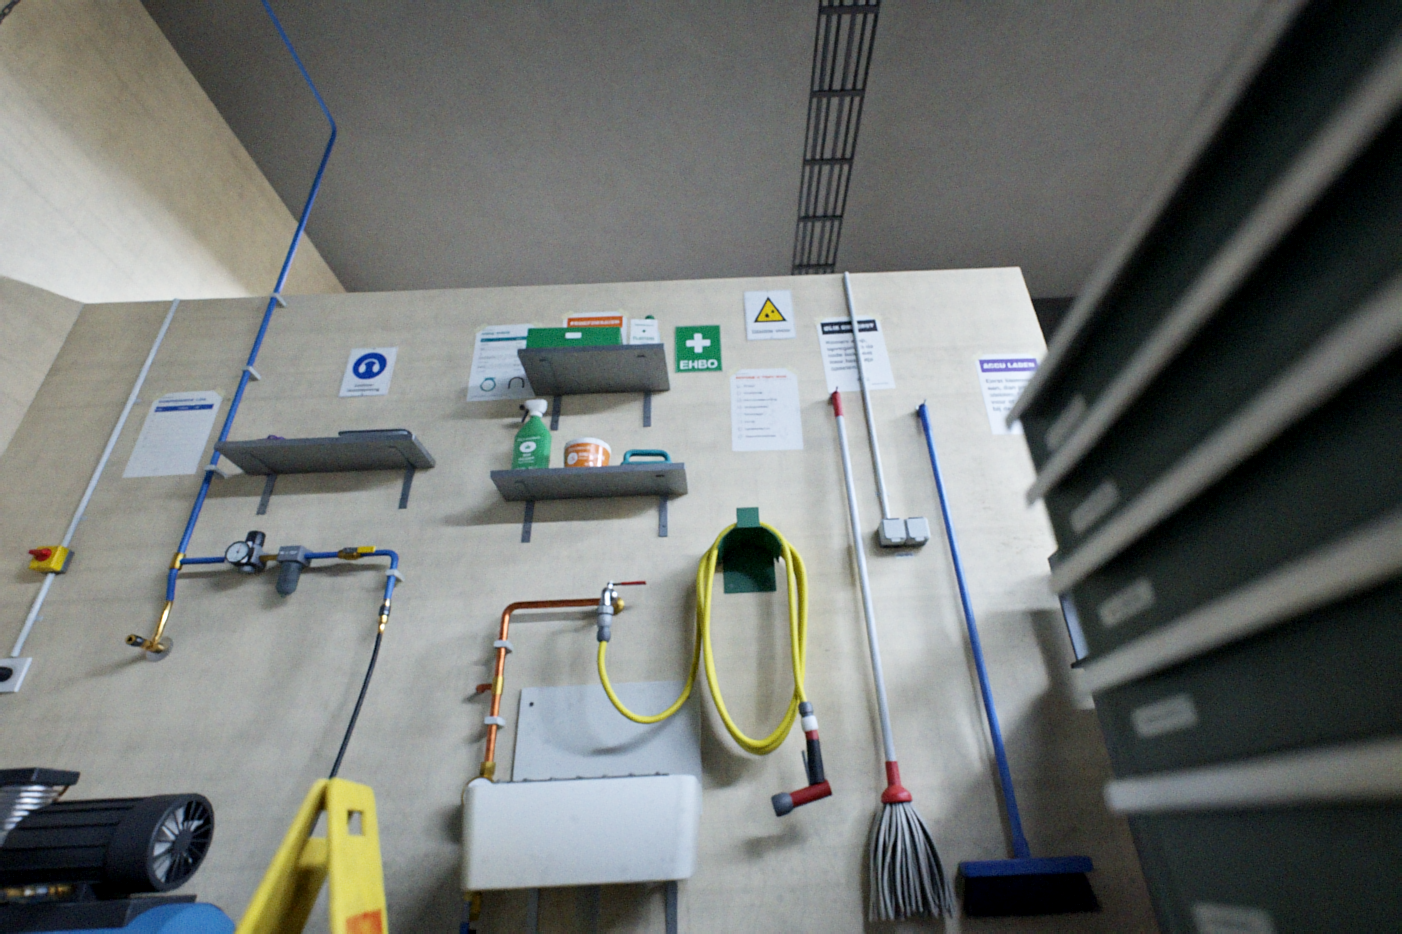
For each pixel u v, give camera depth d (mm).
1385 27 357
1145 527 527
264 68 2837
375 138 3136
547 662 1722
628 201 3505
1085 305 597
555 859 1225
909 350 2191
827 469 1983
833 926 1450
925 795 1570
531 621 1773
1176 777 502
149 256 2590
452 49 2803
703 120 3129
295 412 2093
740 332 2231
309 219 3516
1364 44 369
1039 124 3222
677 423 2063
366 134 3116
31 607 1786
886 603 1789
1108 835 1528
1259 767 422
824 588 1810
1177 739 547
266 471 1961
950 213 3665
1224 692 493
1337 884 407
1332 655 404
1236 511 475
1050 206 3653
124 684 1704
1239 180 460
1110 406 566
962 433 2039
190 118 2825
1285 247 425
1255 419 414
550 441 1947
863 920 1455
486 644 1745
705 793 1575
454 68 2872
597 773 1586
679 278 3999
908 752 1614
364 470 1989
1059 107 3150
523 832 1243
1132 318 583
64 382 2154
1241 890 485
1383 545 337
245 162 3151
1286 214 386
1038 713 1654
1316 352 371
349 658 1730
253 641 1753
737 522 1754
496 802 1264
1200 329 498
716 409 2087
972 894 1429
